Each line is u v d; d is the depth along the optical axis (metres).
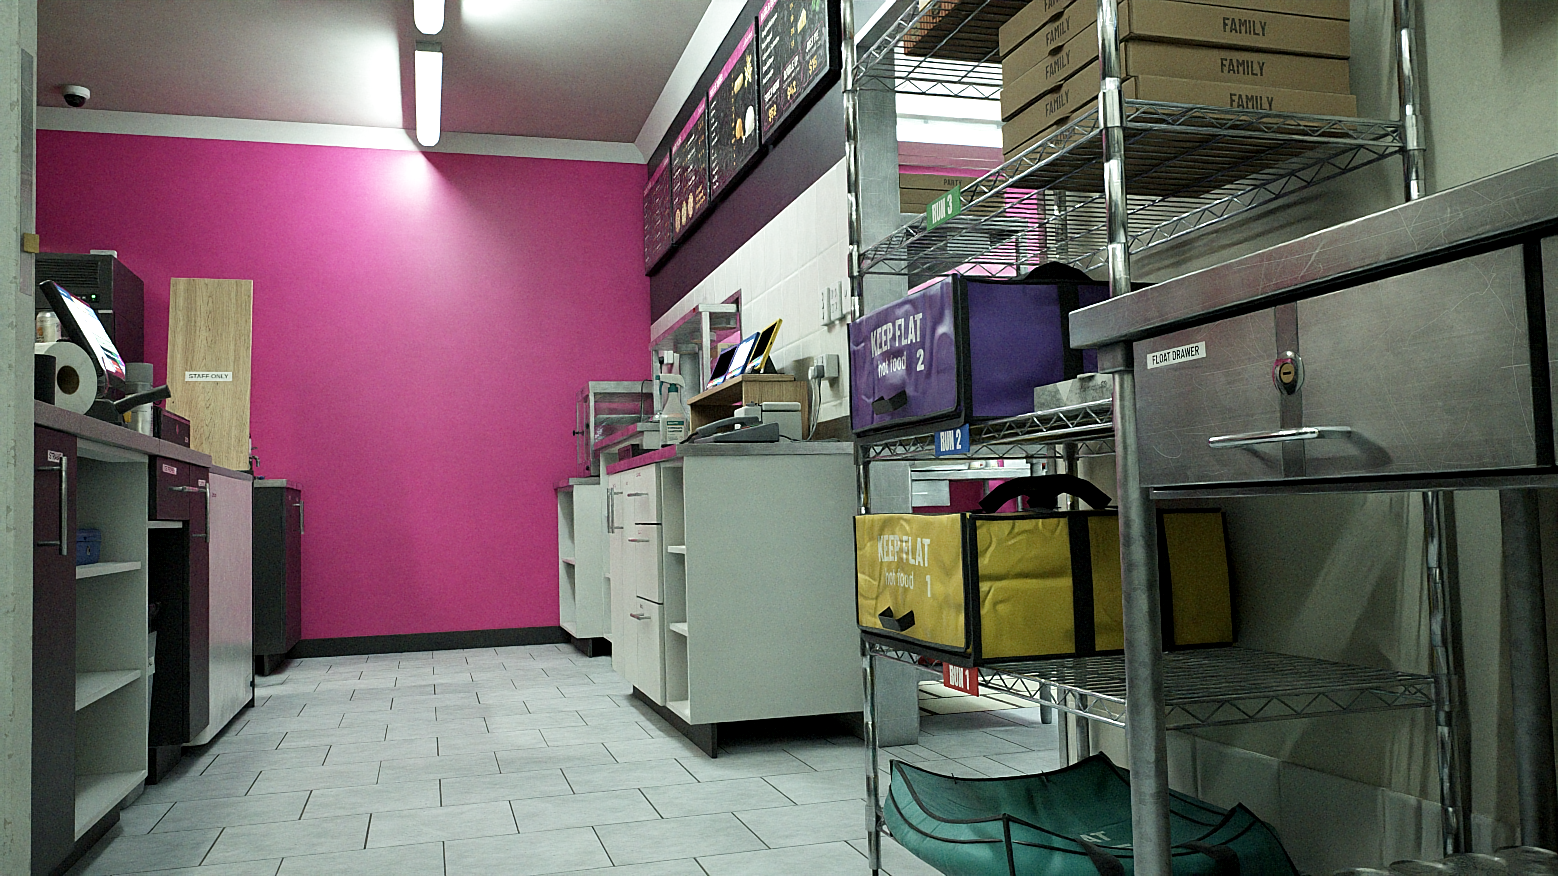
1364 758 1.677
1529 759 1.354
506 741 3.737
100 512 2.870
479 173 6.685
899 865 2.317
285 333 6.341
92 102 5.974
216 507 3.823
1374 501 1.654
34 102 1.277
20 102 1.248
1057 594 1.795
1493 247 0.809
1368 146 1.658
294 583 5.965
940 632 1.838
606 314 6.840
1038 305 1.821
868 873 2.271
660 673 3.710
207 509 3.379
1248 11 1.547
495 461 6.611
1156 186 1.835
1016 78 1.785
